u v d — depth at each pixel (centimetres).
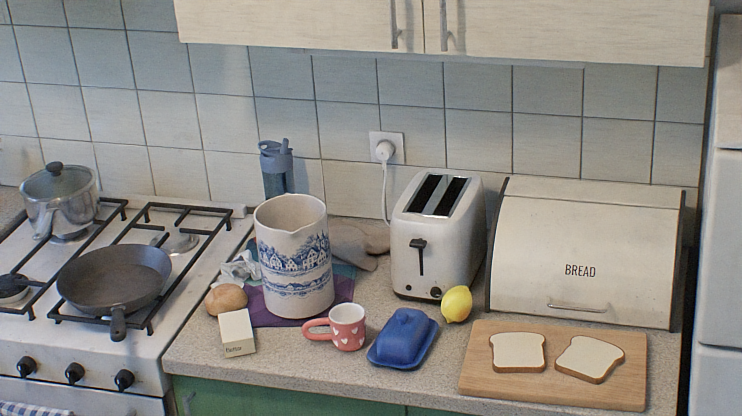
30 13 263.8
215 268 252.3
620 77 231.4
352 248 247.6
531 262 224.9
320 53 215.8
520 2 196.3
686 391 246.5
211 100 261.8
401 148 252.9
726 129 171.8
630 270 219.8
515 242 226.7
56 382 237.0
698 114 230.6
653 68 228.5
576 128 239.7
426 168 254.8
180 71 260.3
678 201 228.0
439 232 224.8
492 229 228.4
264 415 225.9
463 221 227.3
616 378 205.6
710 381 188.9
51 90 273.1
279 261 223.8
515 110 241.6
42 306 243.1
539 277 224.4
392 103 249.0
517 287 225.9
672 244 219.5
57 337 232.6
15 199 285.8
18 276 249.8
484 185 252.8
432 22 202.8
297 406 222.2
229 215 265.6
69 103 273.6
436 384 210.4
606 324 223.6
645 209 226.8
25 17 264.8
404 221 227.0
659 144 236.2
